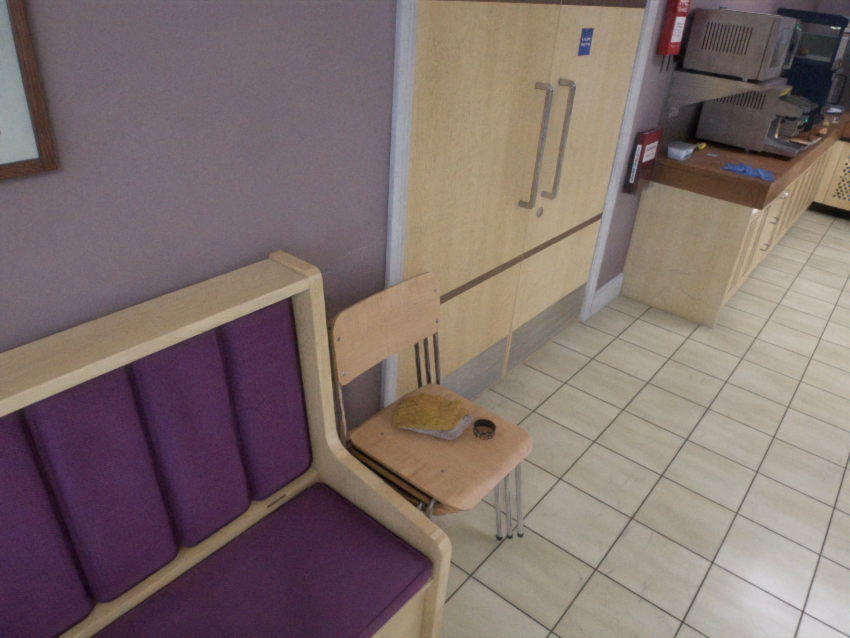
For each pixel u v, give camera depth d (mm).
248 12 1240
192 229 1328
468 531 2141
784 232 4656
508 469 1701
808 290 4117
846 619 1907
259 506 1579
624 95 2870
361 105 1583
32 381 1014
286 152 1451
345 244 1731
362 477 1584
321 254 1671
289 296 1392
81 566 1231
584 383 2977
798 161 3625
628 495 2341
